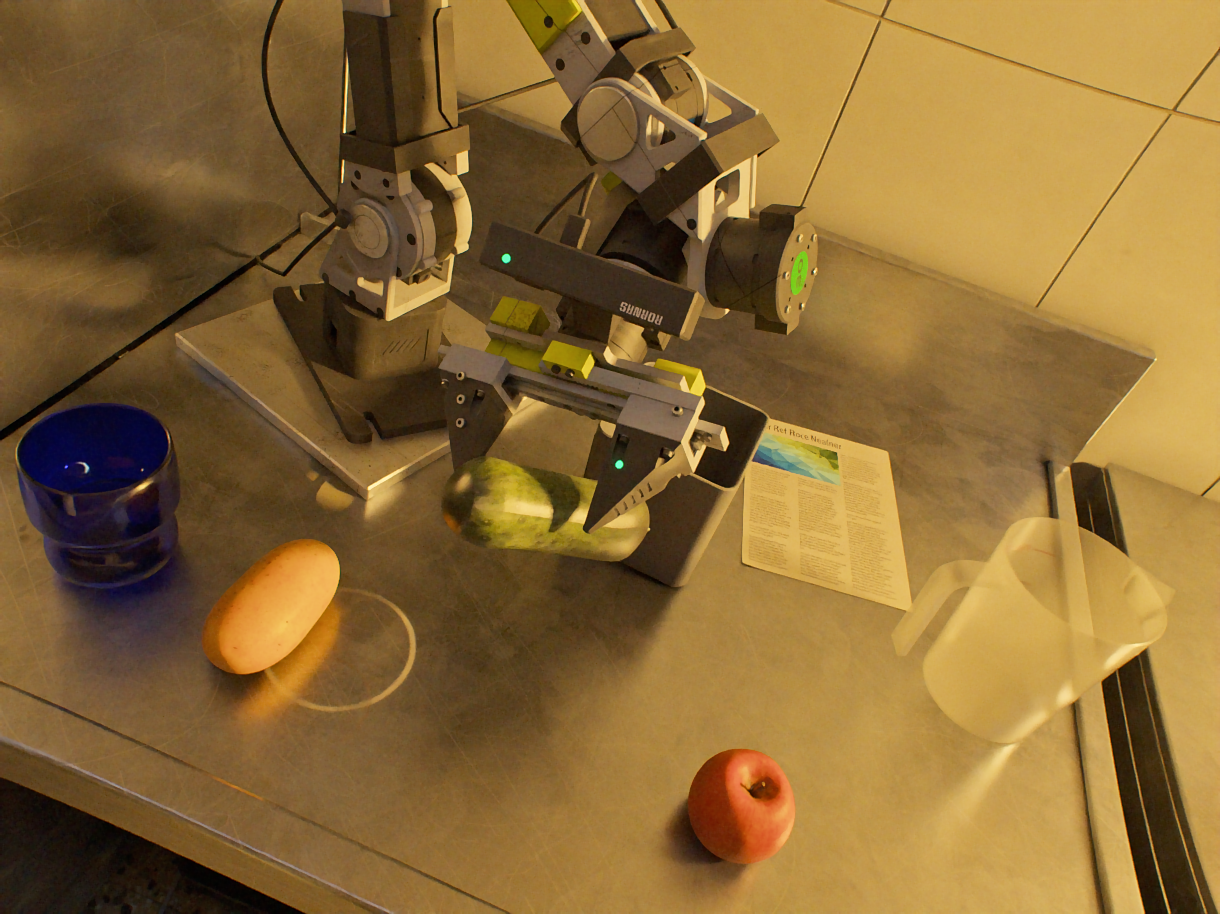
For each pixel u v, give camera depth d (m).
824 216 0.897
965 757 0.647
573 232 0.496
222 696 0.551
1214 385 0.876
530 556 0.690
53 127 0.596
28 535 0.603
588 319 0.528
